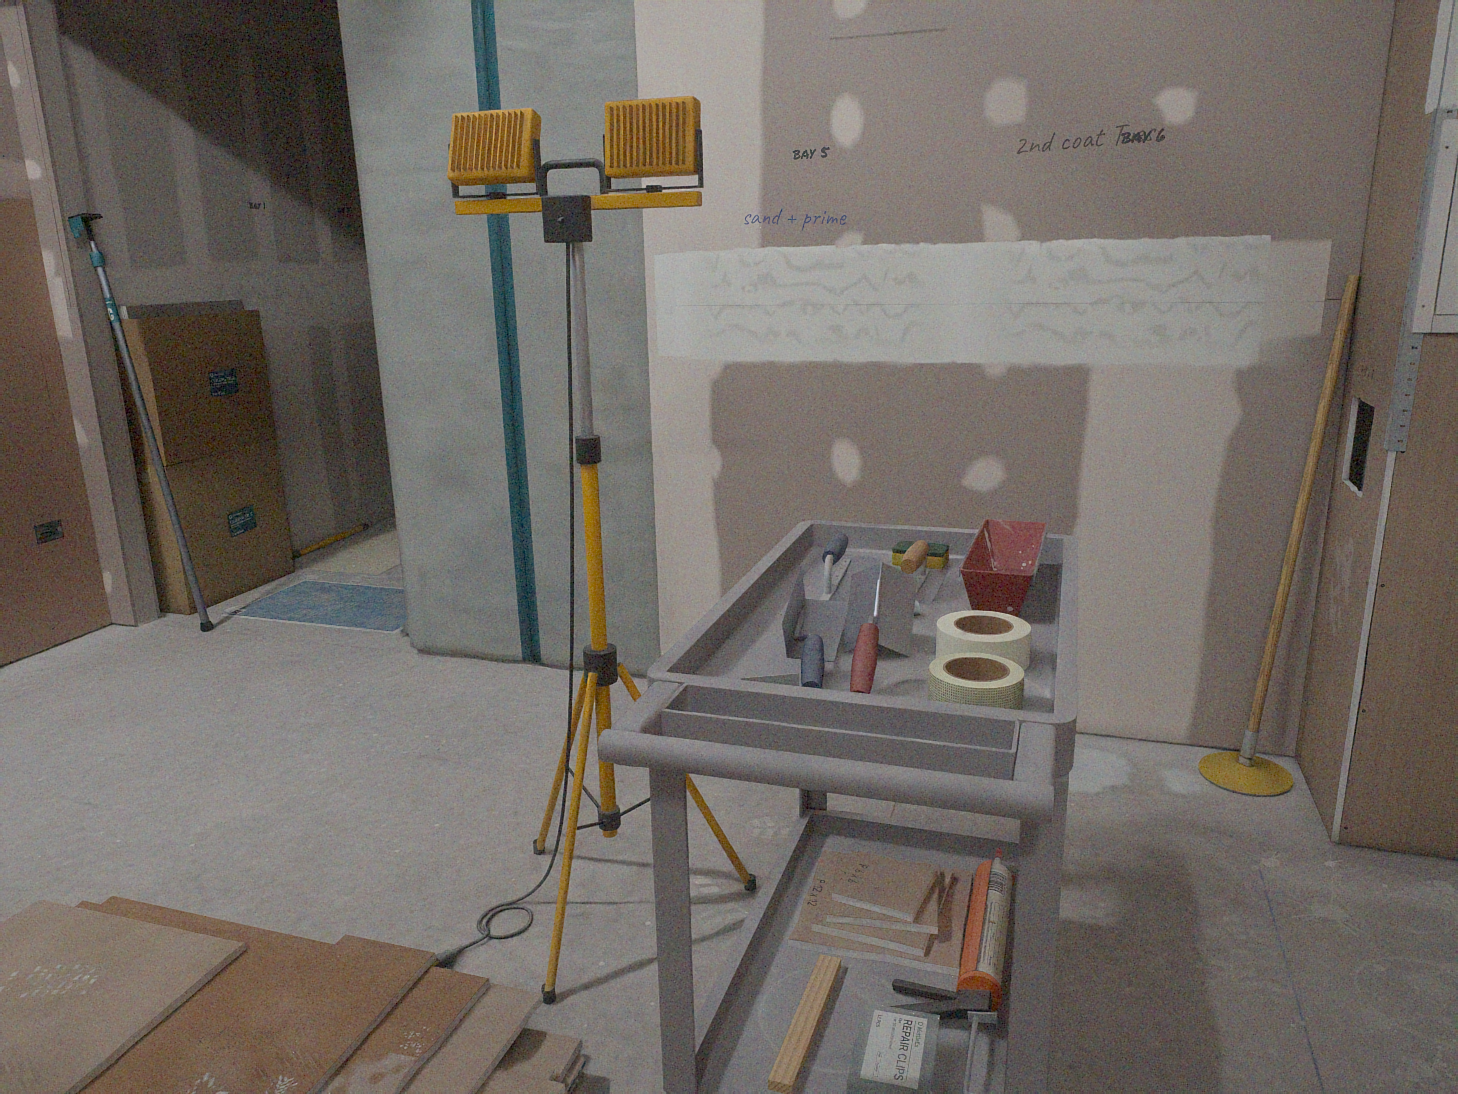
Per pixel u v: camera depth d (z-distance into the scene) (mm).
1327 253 2514
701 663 1451
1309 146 2470
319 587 4526
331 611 4209
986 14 2609
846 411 2978
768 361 3012
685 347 3077
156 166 4173
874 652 1353
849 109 2766
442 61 3143
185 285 4344
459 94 3153
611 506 3348
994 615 1490
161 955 1856
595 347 3227
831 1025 1660
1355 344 2493
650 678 1306
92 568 4011
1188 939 2113
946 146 2717
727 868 2392
